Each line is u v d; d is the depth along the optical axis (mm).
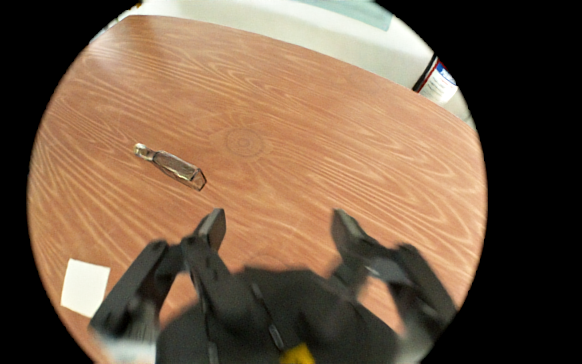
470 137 434
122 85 518
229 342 59
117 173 410
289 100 473
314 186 389
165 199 385
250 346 58
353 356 52
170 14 988
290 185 391
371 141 426
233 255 344
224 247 349
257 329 63
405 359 53
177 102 481
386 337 56
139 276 85
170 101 483
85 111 488
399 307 85
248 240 353
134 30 647
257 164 409
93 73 555
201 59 544
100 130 458
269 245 349
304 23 724
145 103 485
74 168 420
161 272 108
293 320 64
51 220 373
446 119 453
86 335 293
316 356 54
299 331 61
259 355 55
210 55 550
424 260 85
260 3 733
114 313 67
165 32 618
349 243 111
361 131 436
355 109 461
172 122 457
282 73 511
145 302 81
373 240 100
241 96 481
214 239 128
